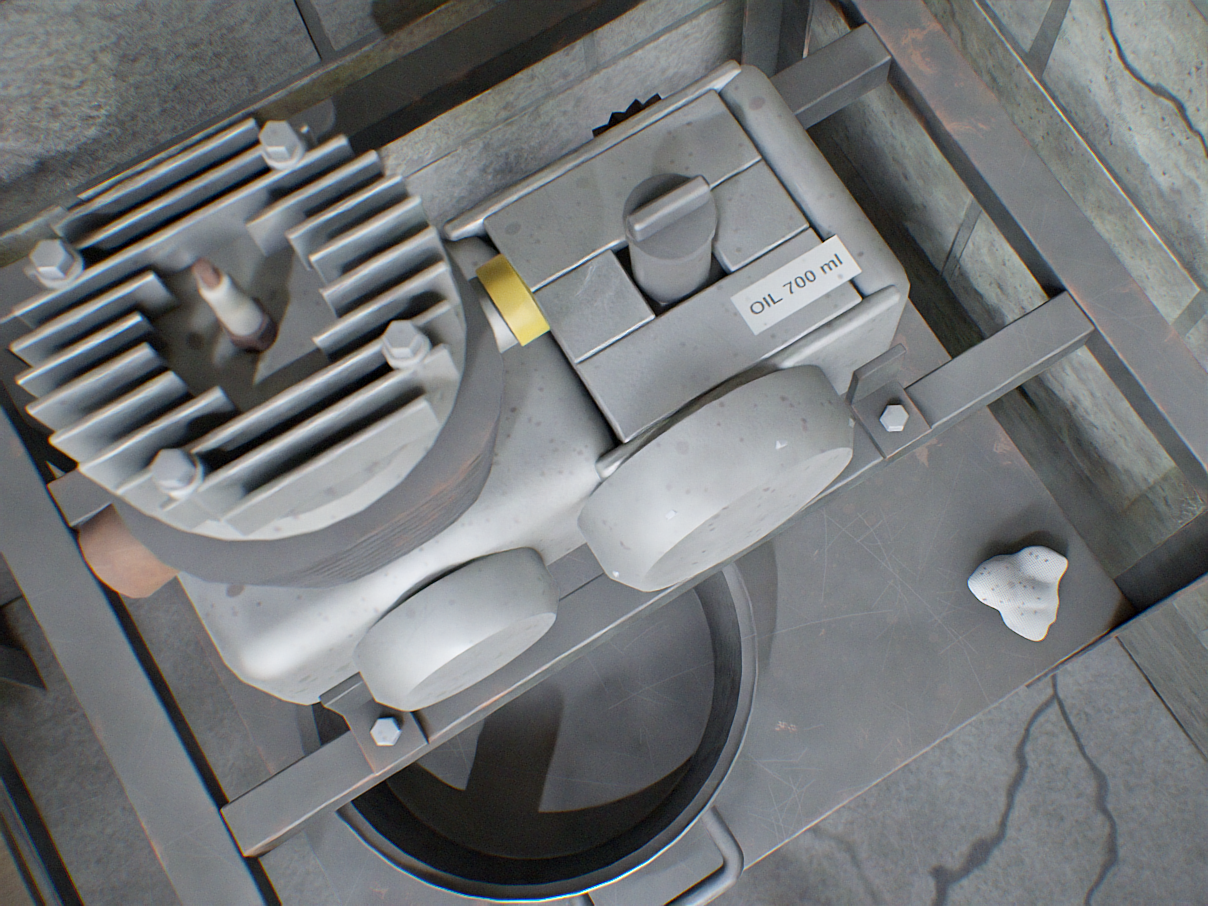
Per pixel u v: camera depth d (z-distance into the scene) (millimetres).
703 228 687
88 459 523
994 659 1129
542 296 730
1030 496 1164
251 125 566
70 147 922
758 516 728
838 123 1341
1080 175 1000
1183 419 847
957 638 1133
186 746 802
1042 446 1321
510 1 924
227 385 558
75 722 1407
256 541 574
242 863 783
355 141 906
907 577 1147
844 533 1156
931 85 906
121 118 924
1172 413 848
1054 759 1391
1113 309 865
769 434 697
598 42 1154
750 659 1055
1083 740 1396
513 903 1082
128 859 1372
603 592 821
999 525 1157
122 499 580
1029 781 1386
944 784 1385
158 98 927
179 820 789
